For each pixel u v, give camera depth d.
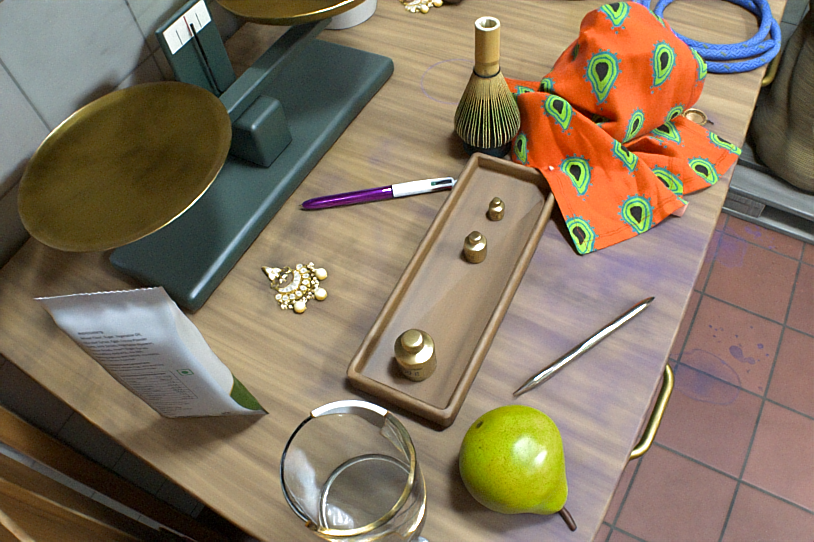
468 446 0.385
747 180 1.470
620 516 1.186
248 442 0.461
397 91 0.652
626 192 0.531
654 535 1.157
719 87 0.604
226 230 0.547
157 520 0.978
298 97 0.633
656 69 0.513
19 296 0.566
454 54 0.675
